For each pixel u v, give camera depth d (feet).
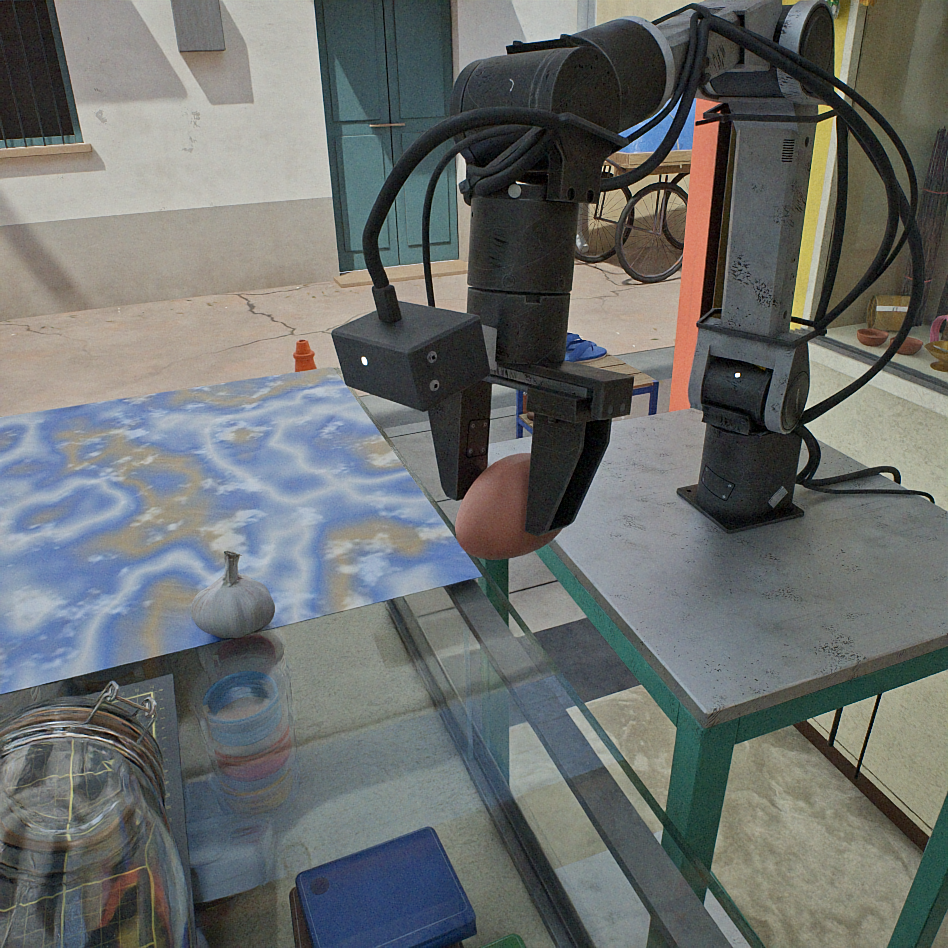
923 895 2.705
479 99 1.278
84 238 16.616
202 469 2.874
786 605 2.055
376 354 1.216
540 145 1.185
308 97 17.129
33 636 2.017
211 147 16.819
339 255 19.227
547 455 1.380
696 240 5.694
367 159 18.491
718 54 1.565
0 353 14.564
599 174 1.309
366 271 19.437
